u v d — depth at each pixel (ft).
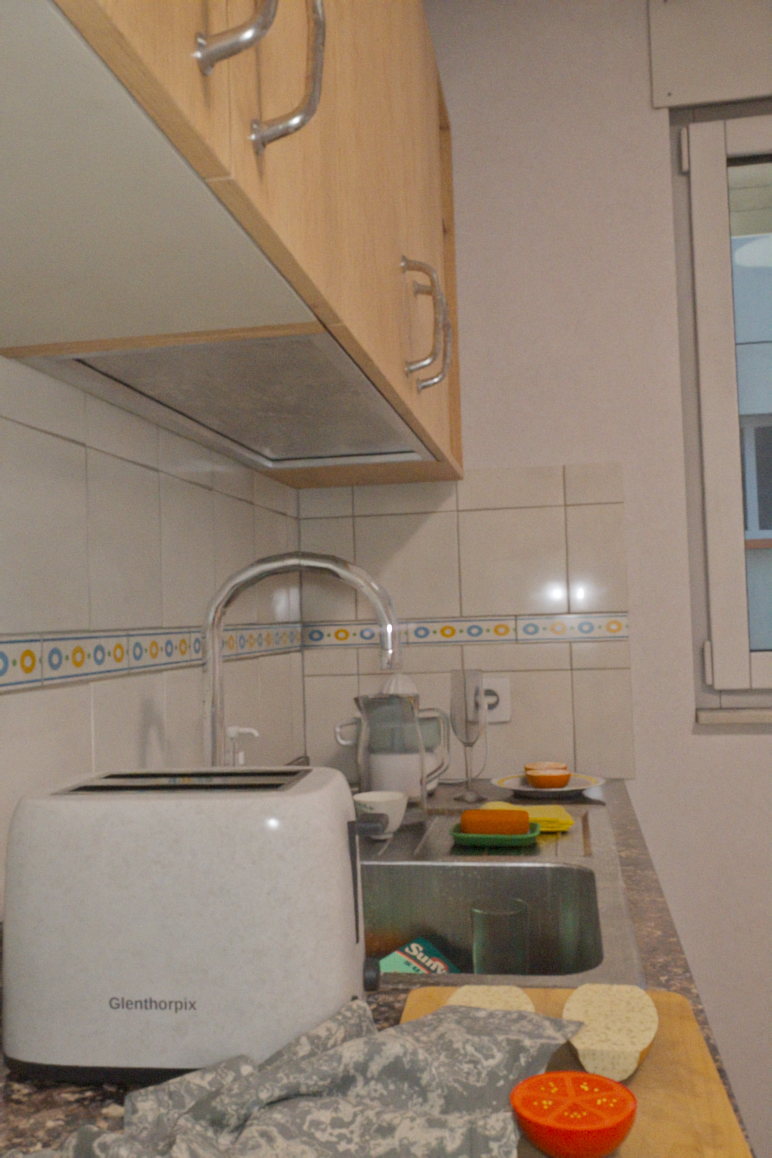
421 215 4.662
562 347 6.206
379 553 6.341
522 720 6.153
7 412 3.079
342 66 2.965
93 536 3.612
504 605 6.196
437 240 5.284
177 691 4.335
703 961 5.943
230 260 2.317
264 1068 2.091
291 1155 1.760
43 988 2.242
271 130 2.022
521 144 6.292
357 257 3.078
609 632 6.080
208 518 4.797
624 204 6.171
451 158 6.241
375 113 3.509
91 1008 2.220
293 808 2.235
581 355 6.185
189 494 4.563
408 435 4.627
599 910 3.401
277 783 2.429
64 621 3.379
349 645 6.351
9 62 1.479
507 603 6.193
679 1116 1.915
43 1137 2.020
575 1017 2.214
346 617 6.363
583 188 6.217
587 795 5.567
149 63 1.512
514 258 6.276
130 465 3.949
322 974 2.216
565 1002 2.492
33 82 1.535
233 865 2.202
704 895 5.954
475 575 6.232
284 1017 2.181
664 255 6.120
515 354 6.254
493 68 6.339
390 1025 2.517
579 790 5.530
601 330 6.169
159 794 2.318
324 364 3.465
